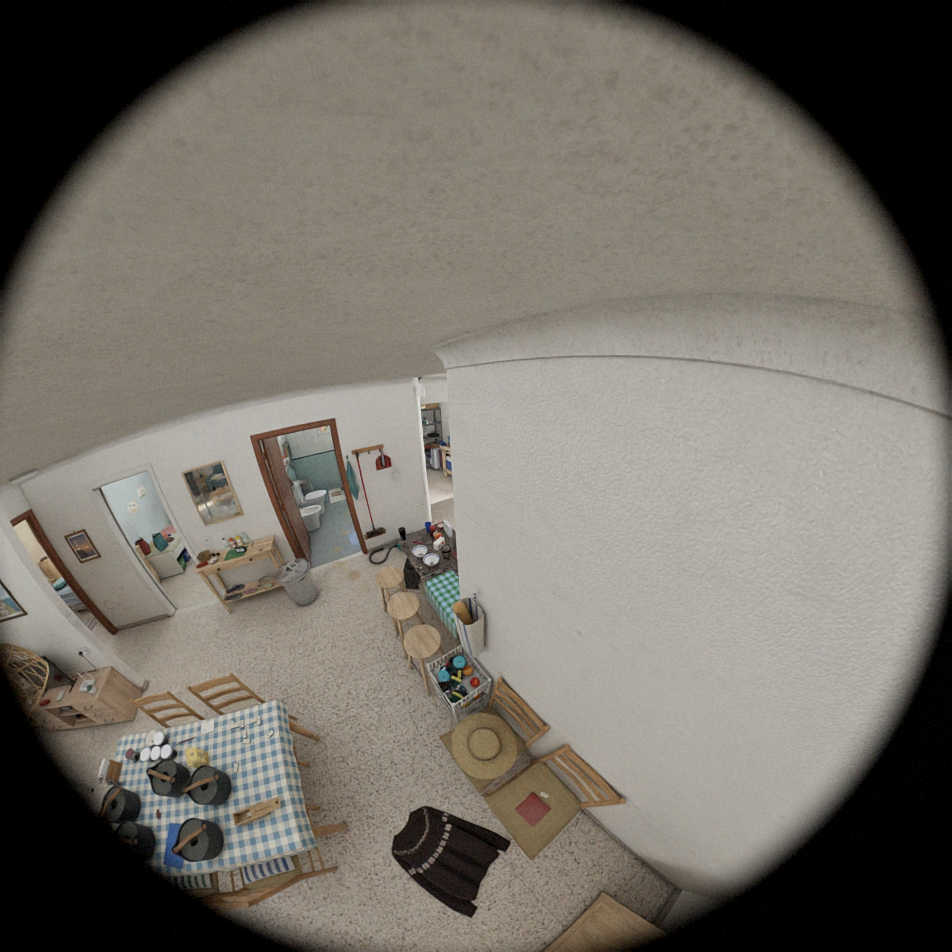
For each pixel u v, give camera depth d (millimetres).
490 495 737
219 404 1449
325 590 2603
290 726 865
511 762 755
